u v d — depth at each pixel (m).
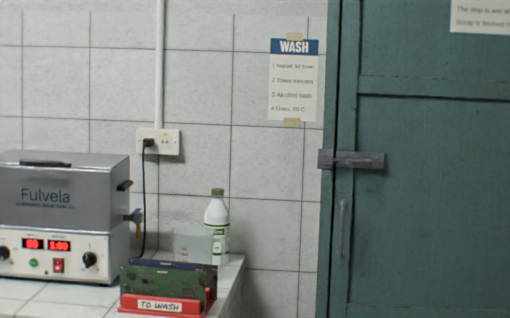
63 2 2.545
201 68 2.528
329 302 2.600
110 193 2.213
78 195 2.221
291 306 2.606
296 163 2.540
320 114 2.511
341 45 2.482
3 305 2.095
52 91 2.586
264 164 2.550
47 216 2.239
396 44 2.476
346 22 2.471
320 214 2.553
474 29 2.445
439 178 2.520
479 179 2.508
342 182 2.541
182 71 2.535
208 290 2.145
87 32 2.548
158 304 2.065
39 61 2.577
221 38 2.509
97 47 2.551
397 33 2.472
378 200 2.549
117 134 2.584
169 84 2.545
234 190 2.571
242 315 2.627
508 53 2.445
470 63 2.462
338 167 2.535
